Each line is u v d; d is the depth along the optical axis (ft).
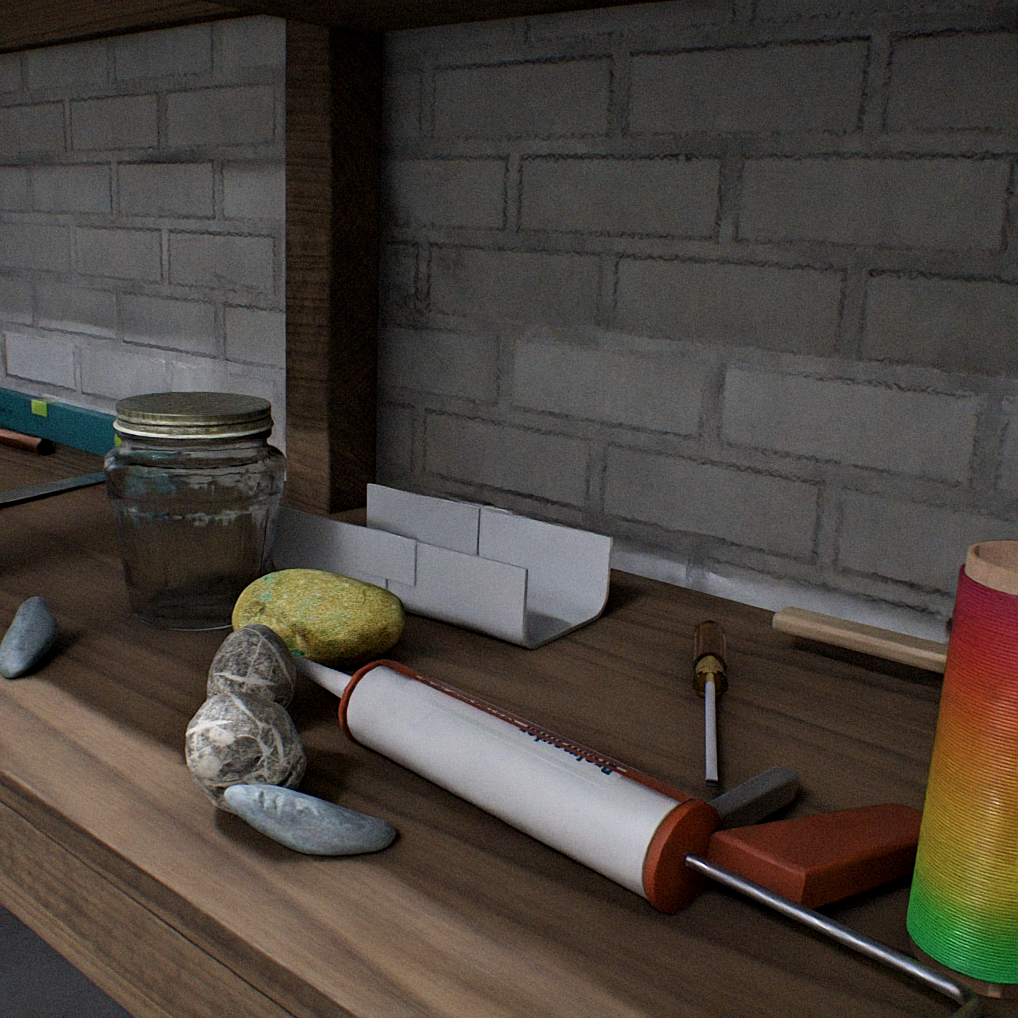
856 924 1.646
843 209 2.812
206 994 1.649
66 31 4.689
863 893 1.727
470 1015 1.422
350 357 3.784
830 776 2.107
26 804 1.948
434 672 2.524
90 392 5.283
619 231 3.251
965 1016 1.297
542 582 3.042
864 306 2.817
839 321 2.865
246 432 2.626
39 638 2.469
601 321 3.341
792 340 2.957
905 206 2.710
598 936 1.596
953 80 2.591
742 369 3.065
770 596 3.119
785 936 1.612
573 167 3.319
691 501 3.237
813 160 2.842
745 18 2.897
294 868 1.732
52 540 3.399
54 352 5.445
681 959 1.551
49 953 2.620
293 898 1.654
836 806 1.994
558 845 1.739
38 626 2.494
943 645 2.506
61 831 1.875
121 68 4.722
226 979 1.604
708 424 3.161
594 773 1.733
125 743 2.115
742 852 1.641
